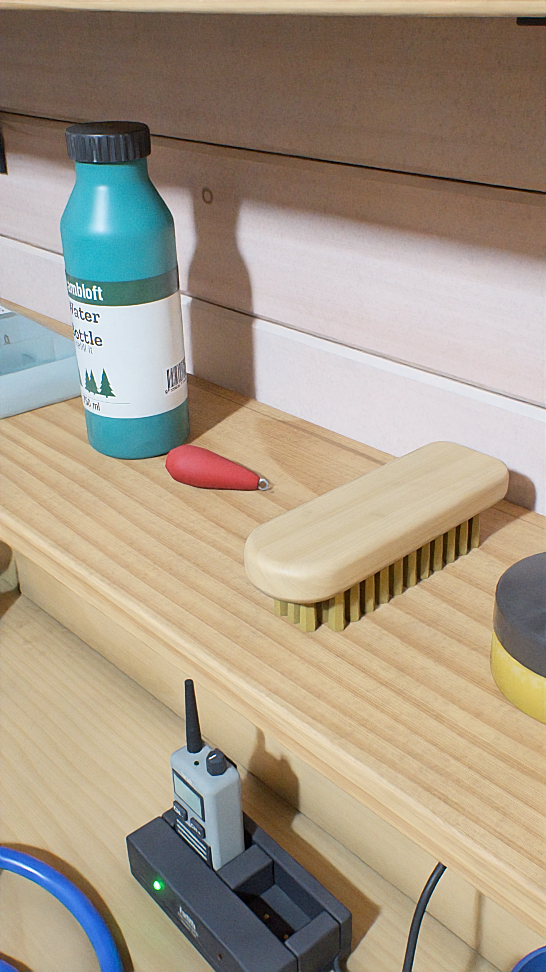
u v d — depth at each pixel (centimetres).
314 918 73.0
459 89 52.4
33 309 96.8
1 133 89.6
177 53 68.0
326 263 64.3
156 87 71.0
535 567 44.4
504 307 55.0
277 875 78.4
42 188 87.6
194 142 70.9
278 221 66.3
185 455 60.2
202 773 75.1
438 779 39.0
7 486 62.6
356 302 63.5
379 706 42.9
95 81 76.2
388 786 38.8
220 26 64.0
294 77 60.8
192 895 75.0
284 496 60.4
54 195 86.5
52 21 77.7
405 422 63.9
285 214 65.5
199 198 71.7
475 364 57.9
